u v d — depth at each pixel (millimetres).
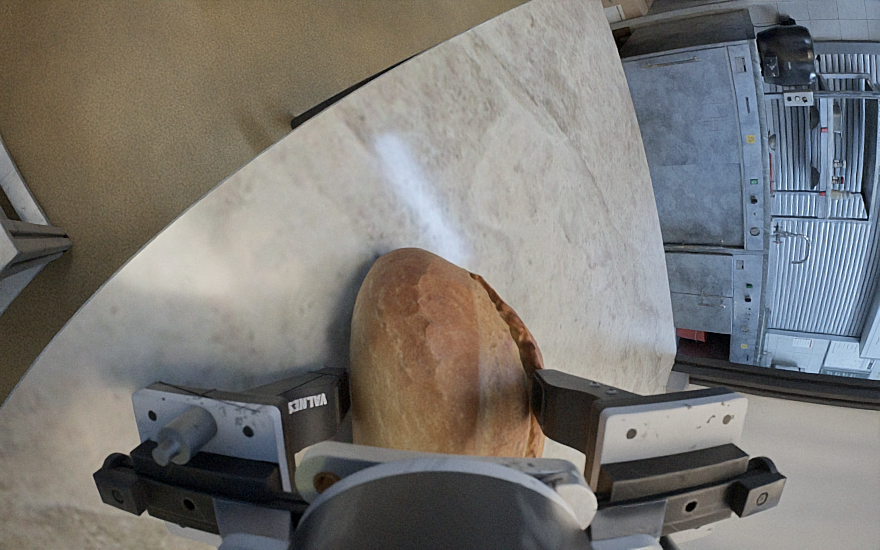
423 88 202
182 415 74
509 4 1425
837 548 324
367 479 55
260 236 146
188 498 71
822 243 2310
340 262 174
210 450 80
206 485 73
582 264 351
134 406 79
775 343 3258
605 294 396
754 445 541
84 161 528
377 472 56
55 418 86
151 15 573
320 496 58
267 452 81
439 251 219
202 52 672
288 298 156
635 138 453
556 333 322
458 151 225
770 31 1424
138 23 557
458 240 229
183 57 644
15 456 71
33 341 463
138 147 606
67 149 499
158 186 646
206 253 130
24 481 72
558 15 307
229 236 137
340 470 63
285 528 66
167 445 64
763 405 571
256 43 757
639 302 488
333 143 167
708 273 2367
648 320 527
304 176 158
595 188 365
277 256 152
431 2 1126
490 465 58
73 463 89
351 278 179
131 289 110
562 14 312
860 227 2013
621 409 86
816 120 1638
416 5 1083
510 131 261
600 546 60
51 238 364
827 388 480
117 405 105
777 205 2393
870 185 1627
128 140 589
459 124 224
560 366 333
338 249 173
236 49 726
